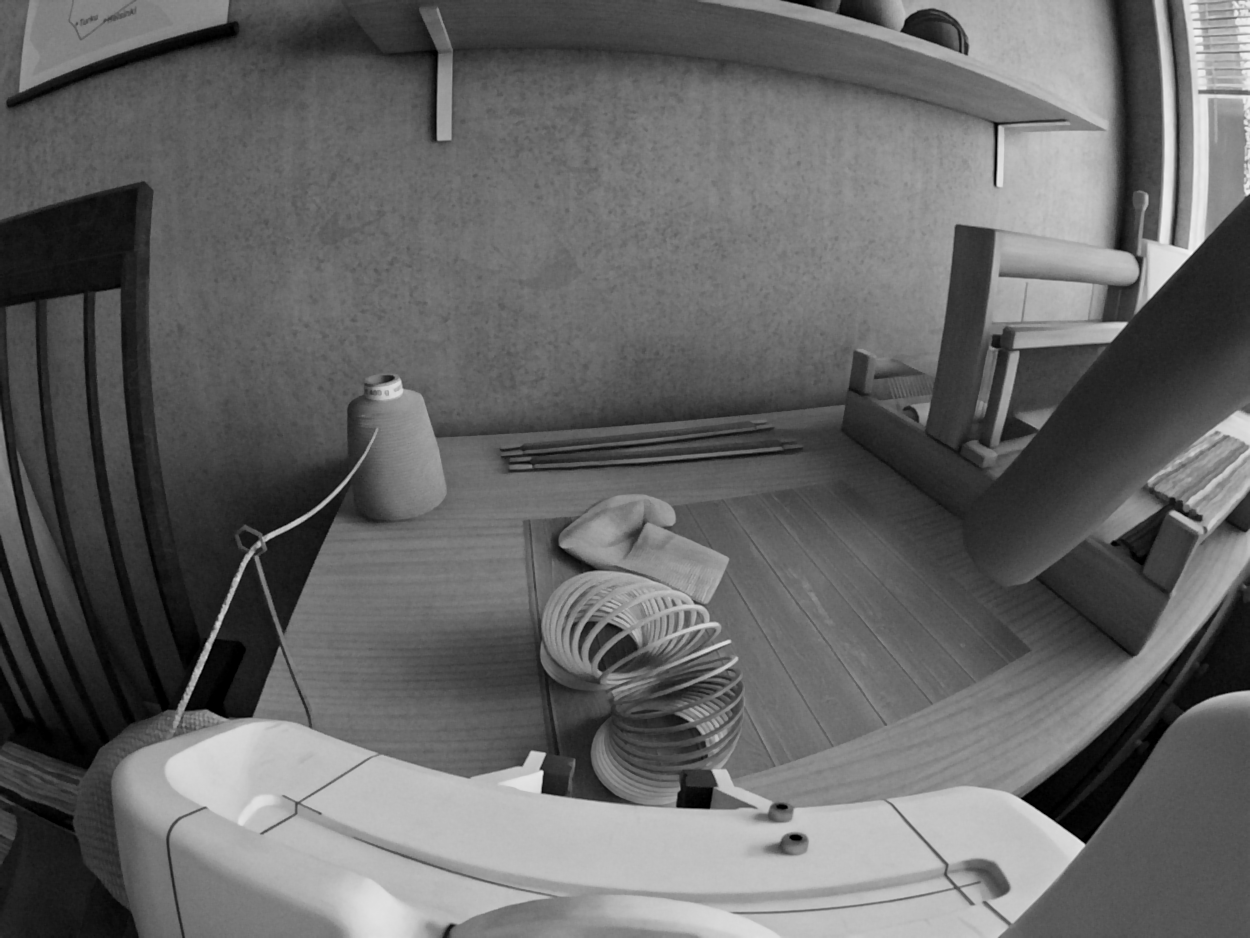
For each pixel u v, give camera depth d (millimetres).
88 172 484
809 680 311
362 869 55
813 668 322
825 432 719
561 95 611
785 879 63
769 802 107
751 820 87
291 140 556
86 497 604
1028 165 779
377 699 289
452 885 58
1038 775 191
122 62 445
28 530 326
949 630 335
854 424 687
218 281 582
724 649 348
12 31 359
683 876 66
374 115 571
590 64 606
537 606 395
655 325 722
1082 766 435
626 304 706
